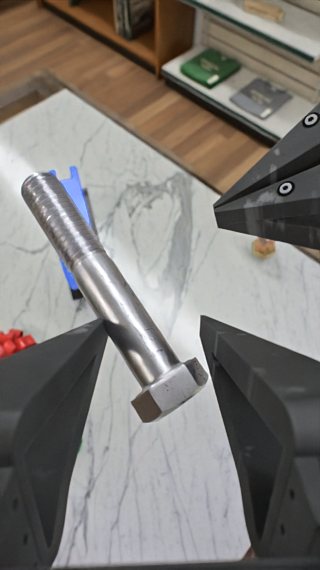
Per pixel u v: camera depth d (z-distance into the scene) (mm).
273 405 77
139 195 536
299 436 69
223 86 2012
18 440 69
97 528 339
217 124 2040
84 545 333
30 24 2497
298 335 435
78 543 334
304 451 69
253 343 107
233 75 2062
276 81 2015
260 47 1954
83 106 630
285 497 74
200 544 335
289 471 71
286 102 1934
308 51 1519
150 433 380
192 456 370
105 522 342
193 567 57
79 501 349
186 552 332
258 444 104
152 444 375
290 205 119
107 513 345
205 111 2092
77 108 628
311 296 460
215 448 374
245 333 117
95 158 571
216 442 377
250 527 97
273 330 437
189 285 465
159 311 447
